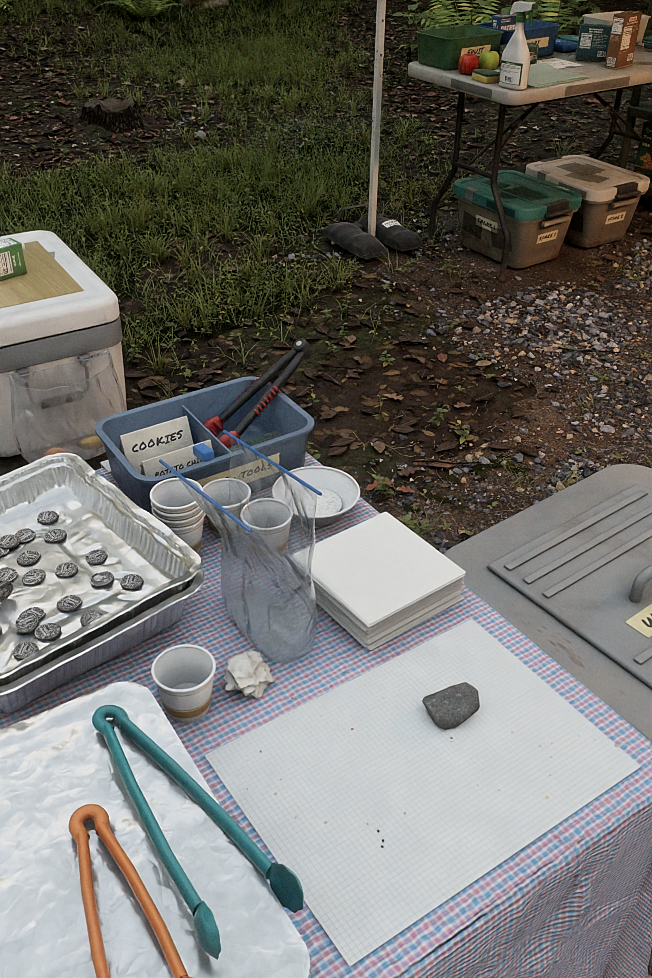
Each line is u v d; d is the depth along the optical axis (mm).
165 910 668
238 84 6125
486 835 793
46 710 904
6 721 893
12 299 2472
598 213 3842
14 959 637
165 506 1036
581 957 1001
